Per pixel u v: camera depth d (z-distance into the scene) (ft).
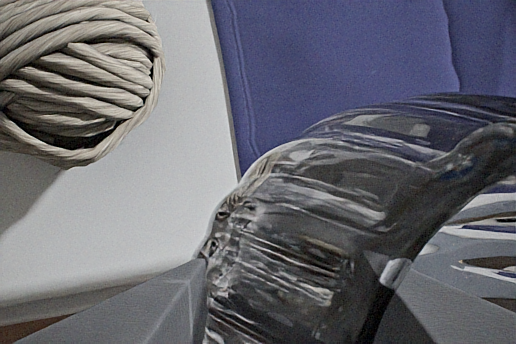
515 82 1.178
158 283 0.424
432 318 0.366
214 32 1.183
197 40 1.182
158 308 0.388
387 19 1.181
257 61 1.179
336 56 1.179
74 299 1.241
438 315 0.369
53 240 1.172
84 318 0.373
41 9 0.969
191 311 0.438
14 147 1.020
